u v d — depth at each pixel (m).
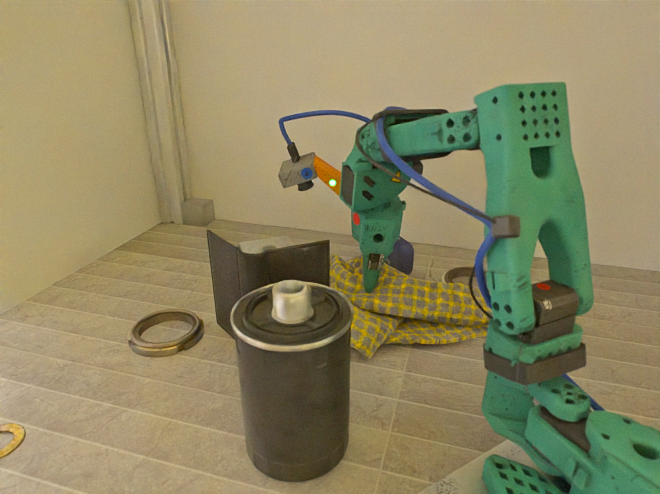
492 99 0.265
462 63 0.600
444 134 0.301
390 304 0.483
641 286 0.593
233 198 0.772
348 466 0.341
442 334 0.485
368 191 0.429
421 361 0.453
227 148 0.740
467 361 0.453
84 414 0.386
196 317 0.498
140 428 0.373
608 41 0.548
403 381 0.426
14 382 0.421
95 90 0.615
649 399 0.407
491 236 0.263
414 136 0.336
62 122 0.571
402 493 0.322
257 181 0.748
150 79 0.693
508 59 0.584
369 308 0.487
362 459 0.347
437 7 0.584
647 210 0.607
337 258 0.544
